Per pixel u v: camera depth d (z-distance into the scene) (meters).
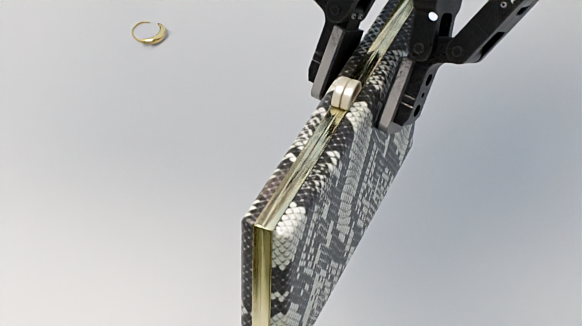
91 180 0.898
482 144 0.909
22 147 0.913
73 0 0.982
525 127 0.916
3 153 0.911
